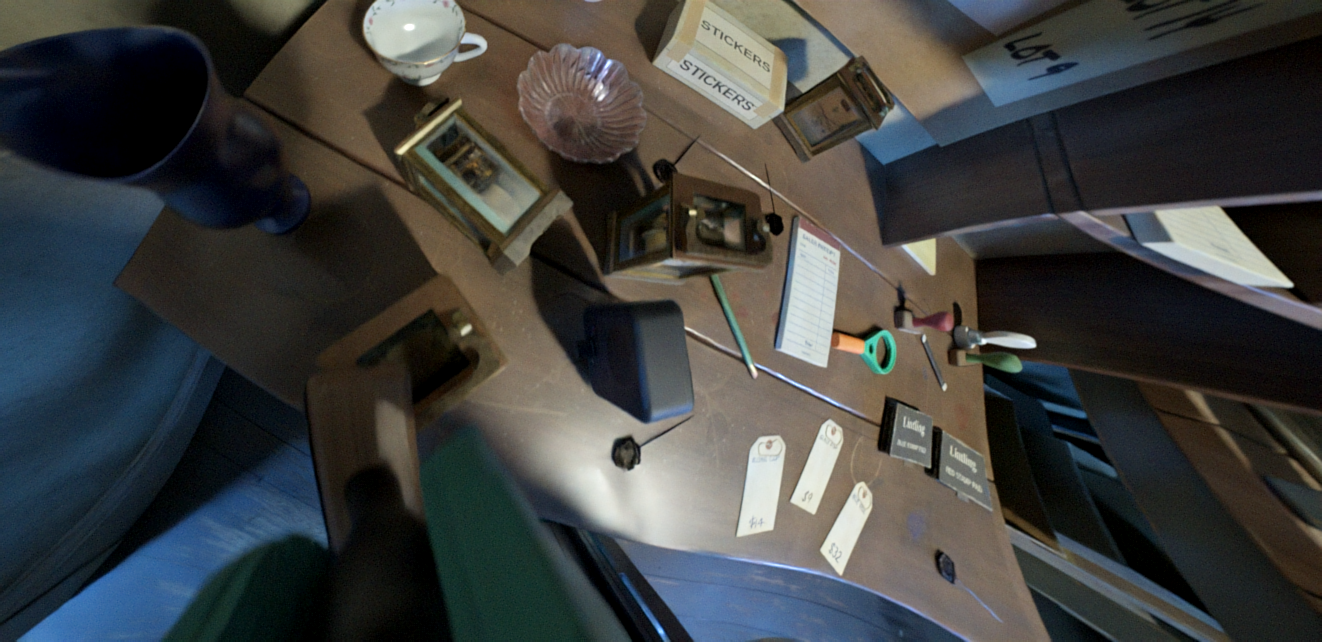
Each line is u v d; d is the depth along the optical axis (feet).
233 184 0.535
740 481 1.041
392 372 0.300
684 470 1.006
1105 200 0.850
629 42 1.331
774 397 1.144
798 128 1.374
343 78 1.018
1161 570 2.293
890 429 1.219
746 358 1.125
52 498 1.613
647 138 1.244
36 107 0.360
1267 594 1.259
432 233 0.986
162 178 0.392
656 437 1.003
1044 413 2.681
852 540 1.093
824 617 3.431
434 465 0.168
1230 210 1.037
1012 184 1.013
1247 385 1.172
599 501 0.925
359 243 0.929
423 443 0.854
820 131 1.338
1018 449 2.247
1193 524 1.324
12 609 1.808
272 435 2.610
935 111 1.214
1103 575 2.425
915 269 1.548
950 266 1.679
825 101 1.250
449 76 1.108
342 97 1.004
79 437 1.540
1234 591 1.277
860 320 1.343
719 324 1.150
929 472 1.258
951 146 1.279
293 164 0.925
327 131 0.971
